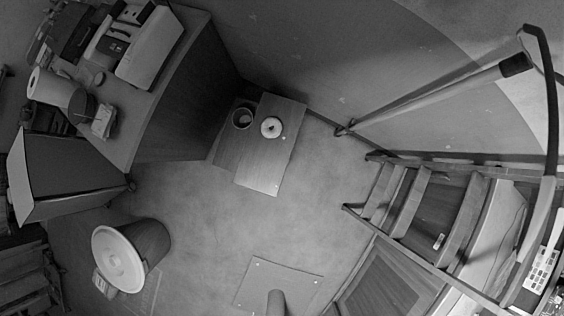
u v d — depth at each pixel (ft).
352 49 1.548
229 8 1.705
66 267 3.788
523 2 0.298
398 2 0.861
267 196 4.150
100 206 3.755
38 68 1.061
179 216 4.095
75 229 3.974
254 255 4.029
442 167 2.001
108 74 1.818
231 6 1.659
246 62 3.032
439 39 0.912
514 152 1.188
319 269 3.997
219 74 3.009
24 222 1.262
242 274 3.981
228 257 4.019
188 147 3.155
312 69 2.281
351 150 4.237
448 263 1.380
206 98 2.995
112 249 2.444
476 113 1.240
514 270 1.180
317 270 3.995
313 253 4.036
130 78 1.400
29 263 2.551
